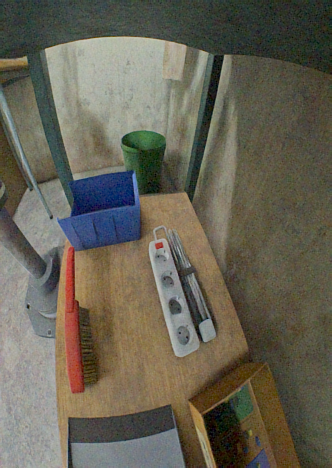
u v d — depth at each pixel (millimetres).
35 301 360
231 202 441
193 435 176
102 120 815
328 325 145
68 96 624
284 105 194
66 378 204
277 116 219
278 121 220
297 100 163
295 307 227
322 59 54
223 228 503
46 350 359
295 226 227
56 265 430
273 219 286
